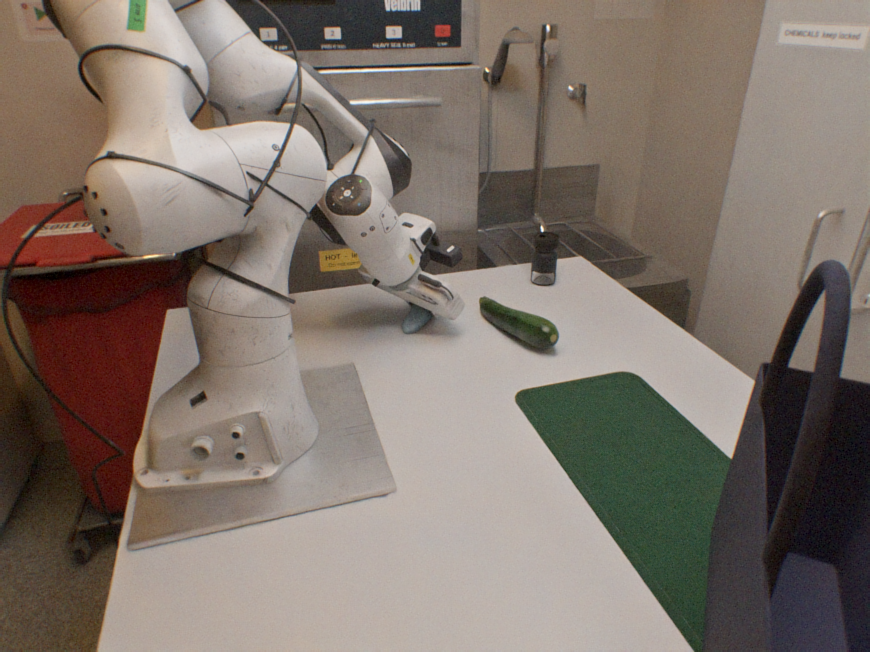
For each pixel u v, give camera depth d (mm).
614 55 1931
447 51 1233
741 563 427
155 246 564
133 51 583
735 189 1126
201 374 700
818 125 937
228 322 649
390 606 575
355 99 1172
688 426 810
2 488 1712
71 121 1621
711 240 1830
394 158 922
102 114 1633
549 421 821
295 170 639
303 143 656
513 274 1275
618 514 671
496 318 1045
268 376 695
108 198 530
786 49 977
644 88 2008
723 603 462
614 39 1907
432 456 764
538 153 1944
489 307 1066
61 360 1438
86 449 1559
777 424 573
